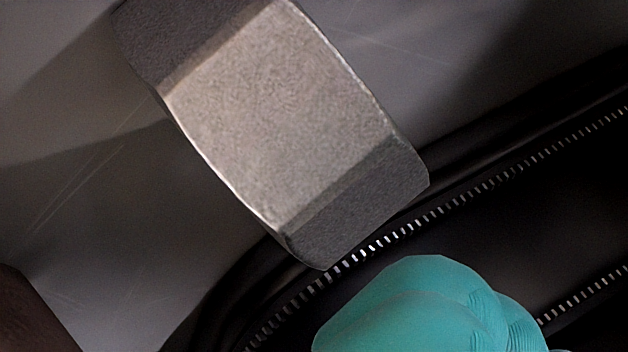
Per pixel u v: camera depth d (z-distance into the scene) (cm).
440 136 37.3
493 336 13.0
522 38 34.6
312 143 19.5
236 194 19.7
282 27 18.9
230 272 36.1
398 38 29.7
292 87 19.2
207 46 19.1
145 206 29.0
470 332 11.5
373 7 27.5
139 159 26.8
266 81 19.2
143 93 24.6
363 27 28.1
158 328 36.3
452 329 11.4
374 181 20.3
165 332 37.0
